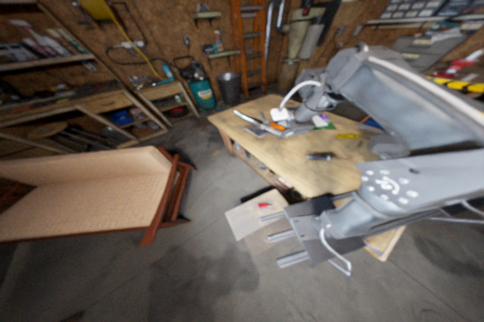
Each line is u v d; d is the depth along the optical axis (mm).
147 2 1211
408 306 689
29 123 1279
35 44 979
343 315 682
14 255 967
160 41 1468
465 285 728
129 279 833
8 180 1235
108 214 767
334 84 197
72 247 980
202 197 1200
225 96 2295
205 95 1929
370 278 770
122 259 909
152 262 887
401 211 150
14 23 924
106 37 1238
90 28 1151
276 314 698
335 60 196
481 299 690
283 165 574
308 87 265
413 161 113
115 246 967
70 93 1156
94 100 1179
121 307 751
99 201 840
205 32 1632
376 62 136
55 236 794
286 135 398
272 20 1975
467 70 1103
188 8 1388
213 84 2273
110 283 826
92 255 937
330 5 1629
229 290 771
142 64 1537
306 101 280
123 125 1536
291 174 539
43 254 960
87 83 1270
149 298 769
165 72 1731
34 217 784
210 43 1757
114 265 889
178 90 1647
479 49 1146
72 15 1057
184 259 888
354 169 537
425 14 1155
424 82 101
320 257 332
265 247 739
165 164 943
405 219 384
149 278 831
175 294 774
